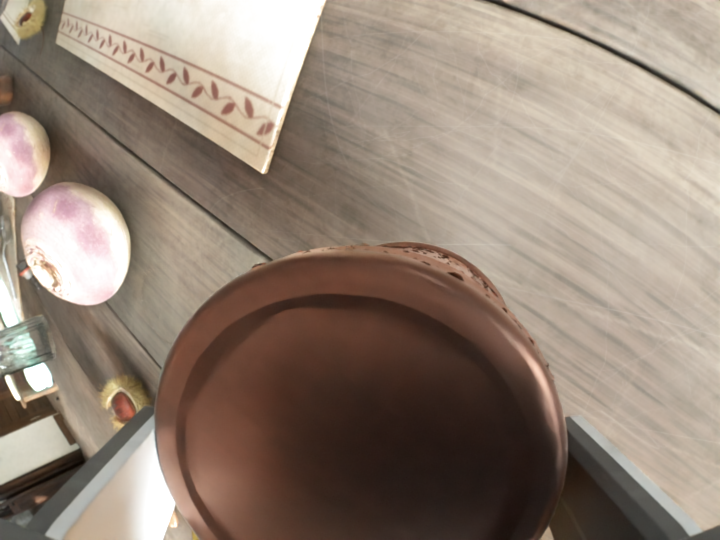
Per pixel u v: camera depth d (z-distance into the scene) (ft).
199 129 0.946
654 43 0.450
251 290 0.257
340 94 0.746
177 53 0.938
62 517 0.166
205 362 0.268
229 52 0.843
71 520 0.166
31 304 2.286
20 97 1.808
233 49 0.835
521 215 0.629
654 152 0.496
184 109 0.962
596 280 0.587
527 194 0.616
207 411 0.272
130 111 1.134
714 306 0.488
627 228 0.544
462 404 0.241
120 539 0.210
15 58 1.843
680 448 0.548
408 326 0.244
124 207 1.252
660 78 0.465
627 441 0.601
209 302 0.266
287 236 0.893
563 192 0.586
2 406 11.713
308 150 0.814
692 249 0.494
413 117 0.684
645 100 0.483
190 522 0.280
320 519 0.263
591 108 0.531
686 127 0.459
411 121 0.688
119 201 1.265
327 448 0.258
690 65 0.429
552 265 0.620
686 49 0.425
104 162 1.281
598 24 0.487
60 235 1.008
